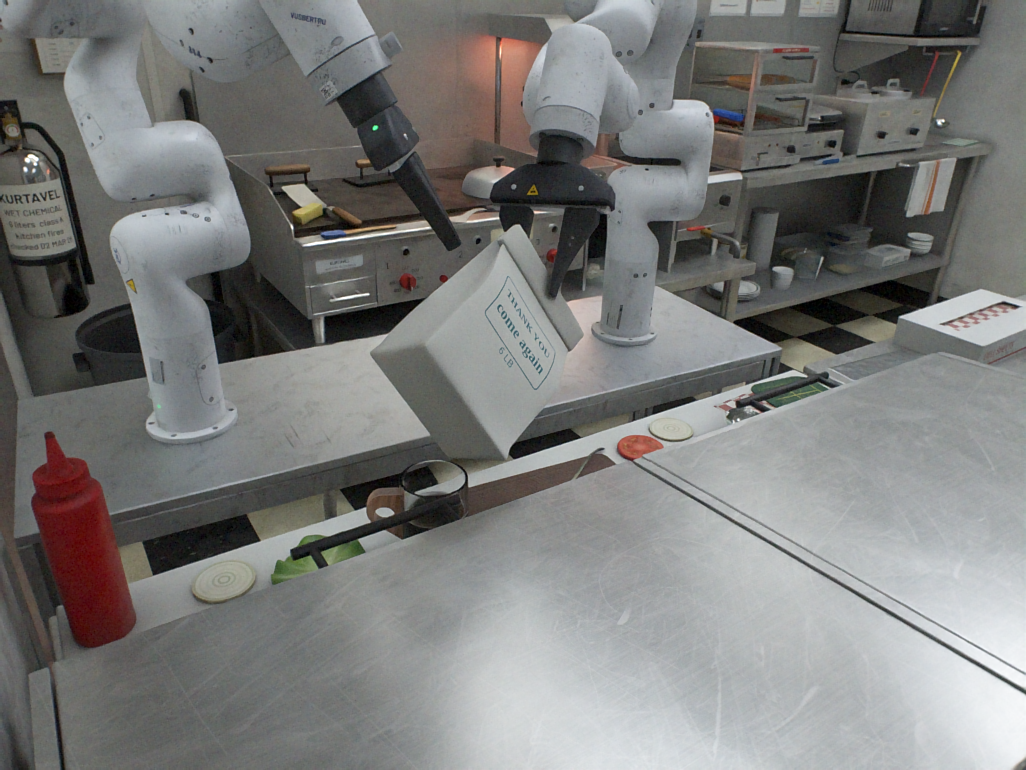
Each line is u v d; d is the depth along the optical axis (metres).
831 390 1.057
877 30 3.600
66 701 0.566
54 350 2.445
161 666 0.597
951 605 0.638
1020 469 0.844
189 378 1.066
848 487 0.818
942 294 4.154
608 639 0.612
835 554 0.708
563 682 0.570
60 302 2.220
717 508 0.785
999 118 3.722
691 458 0.888
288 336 2.208
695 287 2.922
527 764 0.504
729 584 0.672
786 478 0.839
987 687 0.555
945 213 4.042
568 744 0.518
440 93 2.783
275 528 2.403
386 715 0.545
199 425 1.102
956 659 0.581
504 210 0.869
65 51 2.122
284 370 1.306
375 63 0.687
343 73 0.678
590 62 0.846
